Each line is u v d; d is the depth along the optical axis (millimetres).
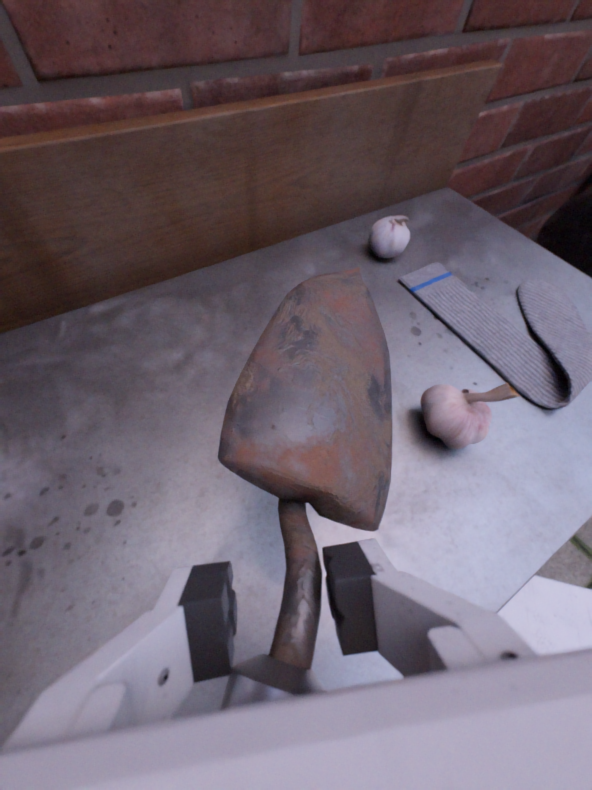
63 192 260
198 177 306
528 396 310
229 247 383
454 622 54
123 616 206
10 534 226
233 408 109
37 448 259
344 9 298
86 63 237
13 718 180
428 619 59
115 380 296
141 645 59
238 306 354
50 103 243
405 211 473
